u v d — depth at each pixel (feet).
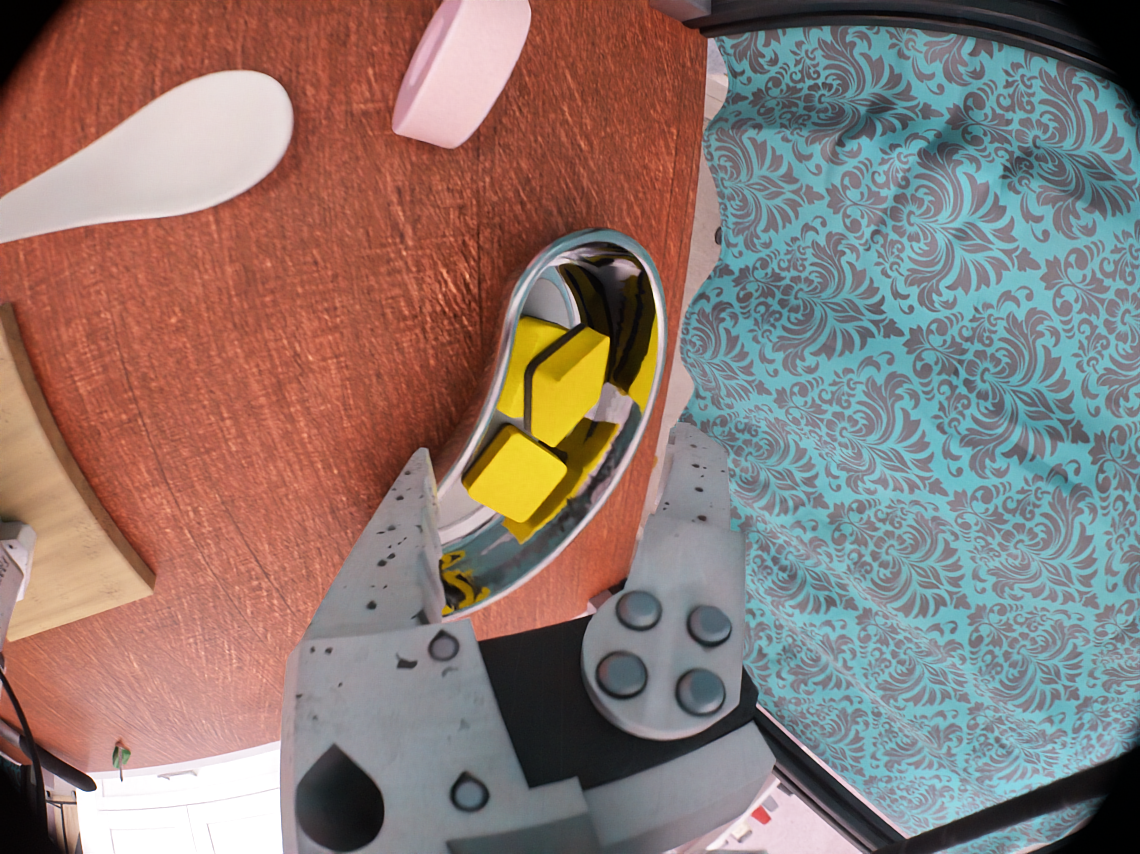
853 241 0.618
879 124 0.439
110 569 0.368
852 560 0.754
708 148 0.732
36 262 0.178
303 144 0.377
